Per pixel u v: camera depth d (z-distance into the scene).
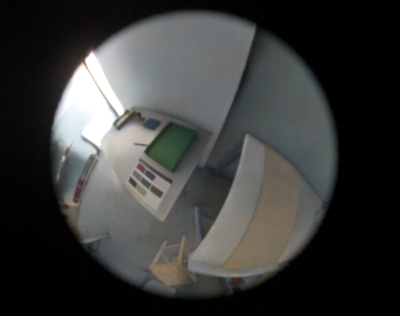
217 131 0.383
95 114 0.746
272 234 0.120
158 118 0.442
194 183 0.982
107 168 0.992
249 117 0.266
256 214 0.177
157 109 0.457
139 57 0.133
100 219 0.516
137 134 0.387
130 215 0.712
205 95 0.245
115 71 0.197
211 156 0.774
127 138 0.377
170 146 0.348
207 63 0.135
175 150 0.340
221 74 0.151
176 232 0.684
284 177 0.227
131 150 0.341
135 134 0.388
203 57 0.120
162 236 0.638
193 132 0.369
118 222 0.610
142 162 0.313
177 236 0.657
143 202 0.241
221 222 0.182
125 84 0.313
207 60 0.126
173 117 0.461
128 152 0.335
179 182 0.285
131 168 0.299
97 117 0.782
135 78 0.254
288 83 0.068
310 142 0.105
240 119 0.302
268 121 0.219
